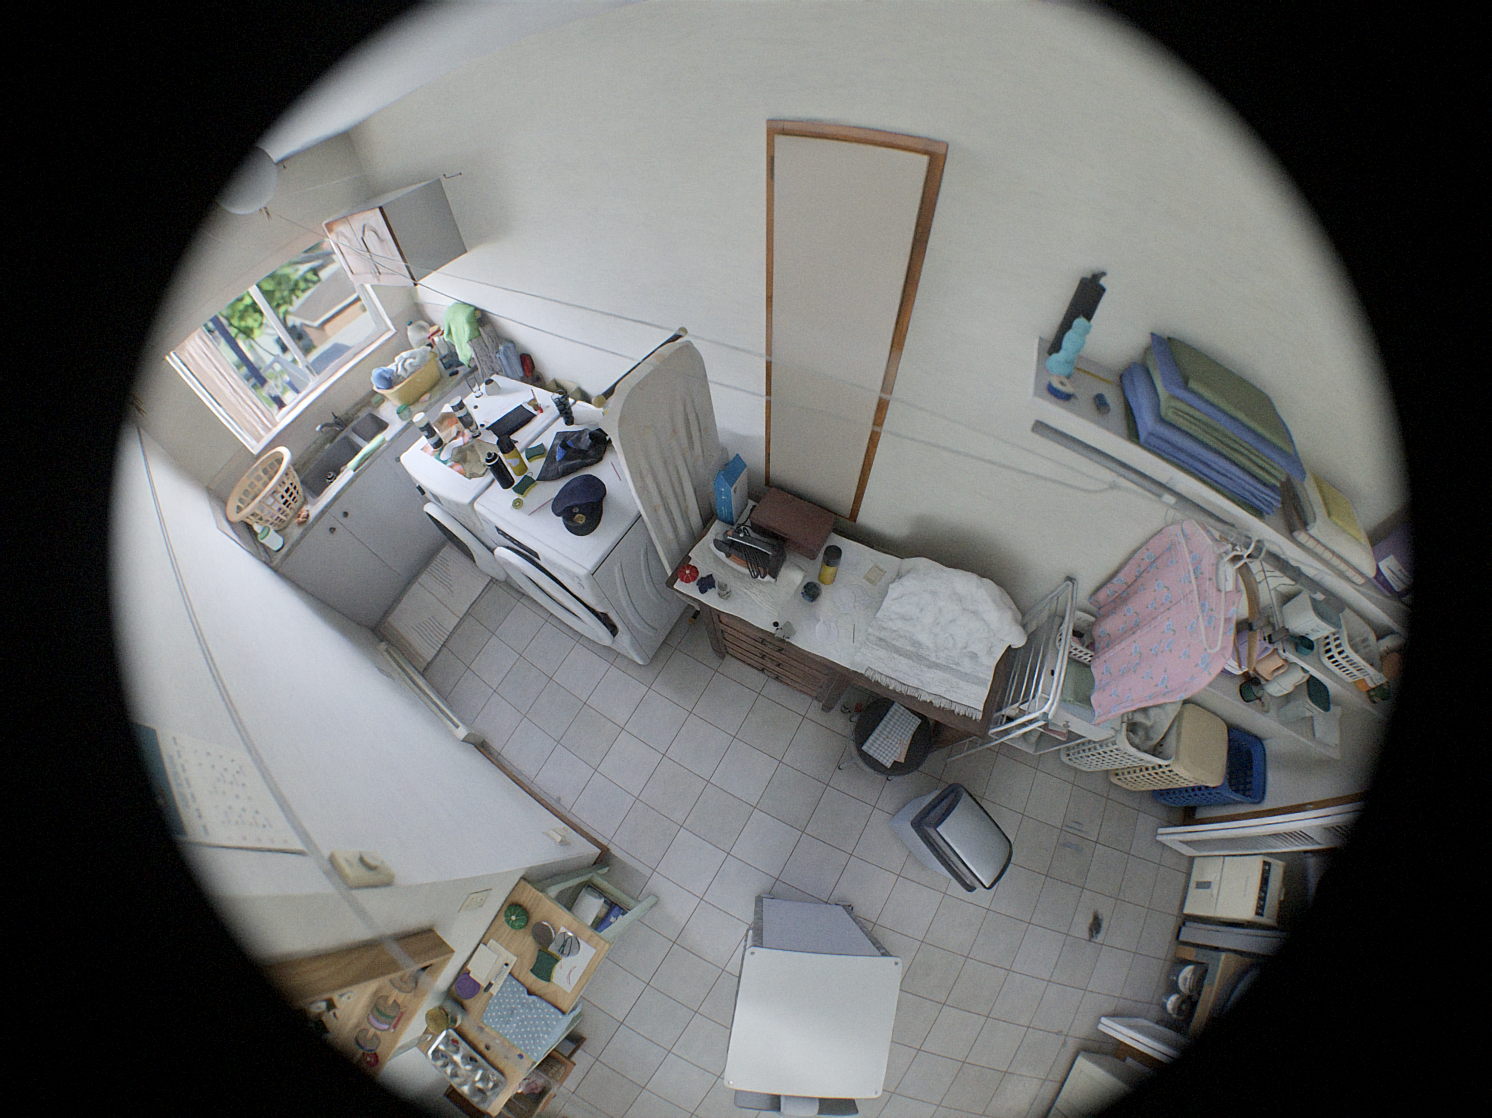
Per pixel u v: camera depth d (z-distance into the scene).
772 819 1.836
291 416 1.699
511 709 2.084
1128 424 0.708
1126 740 1.415
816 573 1.664
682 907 1.611
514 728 2.030
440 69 0.726
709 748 2.015
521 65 0.765
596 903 1.355
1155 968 1.218
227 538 1.205
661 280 1.312
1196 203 0.464
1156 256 0.591
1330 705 0.907
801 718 2.094
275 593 1.310
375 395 2.117
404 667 2.002
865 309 1.053
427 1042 0.686
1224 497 0.630
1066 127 0.506
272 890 0.320
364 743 0.999
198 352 1.057
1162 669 0.916
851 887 1.657
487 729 2.017
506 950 0.908
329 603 1.891
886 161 0.719
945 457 1.347
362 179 1.327
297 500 1.671
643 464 1.371
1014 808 1.800
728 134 0.824
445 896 0.721
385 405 2.101
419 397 2.081
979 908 1.555
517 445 1.756
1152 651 0.987
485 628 2.328
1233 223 0.441
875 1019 0.787
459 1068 0.658
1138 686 1.004
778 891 1.657
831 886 1.664
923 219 0.803
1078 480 1.125
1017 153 0.598
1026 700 1.494
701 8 0.560
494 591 2.460
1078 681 1.411
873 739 1.611
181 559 0.735
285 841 0.420
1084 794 1.795
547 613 2.388
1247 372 0.616
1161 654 0.933
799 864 1.723
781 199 0.899
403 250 1.290
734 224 1.041
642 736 2.040
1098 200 0.582
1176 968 1.168
